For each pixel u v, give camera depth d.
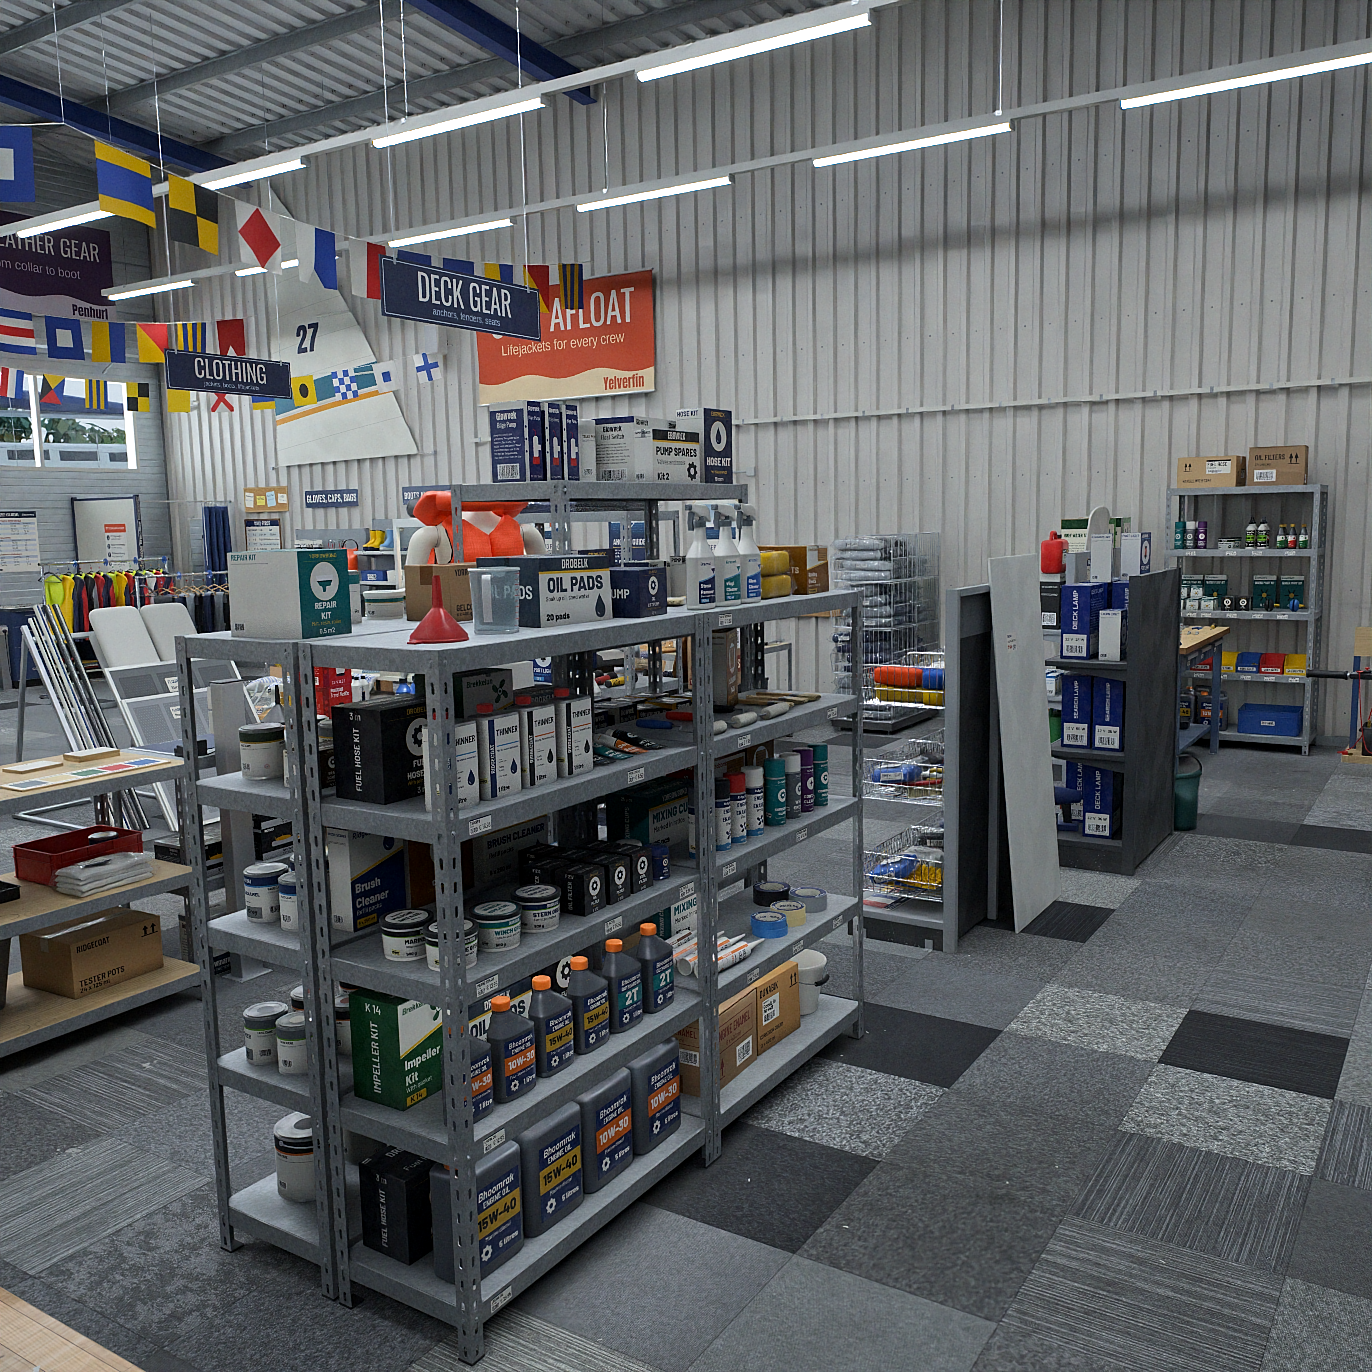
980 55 9.827
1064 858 6.113
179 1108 3.767
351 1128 2.709
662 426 3.994
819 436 10.990
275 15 11.012
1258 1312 2.709
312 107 12.984
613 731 3.237
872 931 5.133
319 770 2.667
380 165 13.371
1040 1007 4.396
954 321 10.205
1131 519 9.628
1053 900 5.576
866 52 10.325
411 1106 2.712
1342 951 4.885
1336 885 5.732
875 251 10.463
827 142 10.574
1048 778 5.573
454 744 2.441
